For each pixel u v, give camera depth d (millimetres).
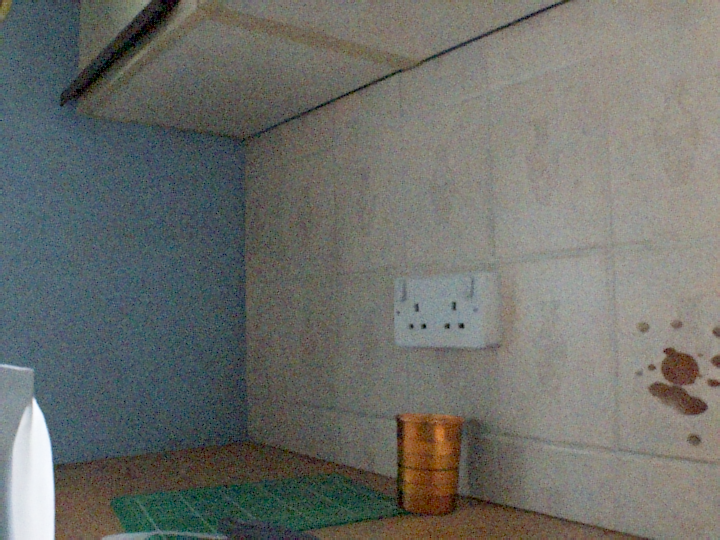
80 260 1061
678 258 607
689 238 599
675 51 610
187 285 1168
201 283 1184
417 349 877
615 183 659
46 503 309
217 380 1191
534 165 737
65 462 1028
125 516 731
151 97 991
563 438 700
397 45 822
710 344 582
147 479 920
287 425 1115
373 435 943
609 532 650
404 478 744
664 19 618
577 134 694
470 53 813
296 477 916
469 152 813
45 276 1028
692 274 596
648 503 622
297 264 1101
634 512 633
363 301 966
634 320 640
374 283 948
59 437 1025
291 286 1113
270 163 1174
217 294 1201
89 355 1061
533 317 735
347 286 996
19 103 1017
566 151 704
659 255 621
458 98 828
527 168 744
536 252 733
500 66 776
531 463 731
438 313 801
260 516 731
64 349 1038
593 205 678
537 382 728
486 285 756
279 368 1138
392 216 921
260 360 1187
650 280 628
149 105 1028
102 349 1074
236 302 1222
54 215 1041
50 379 1023
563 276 705
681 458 599
